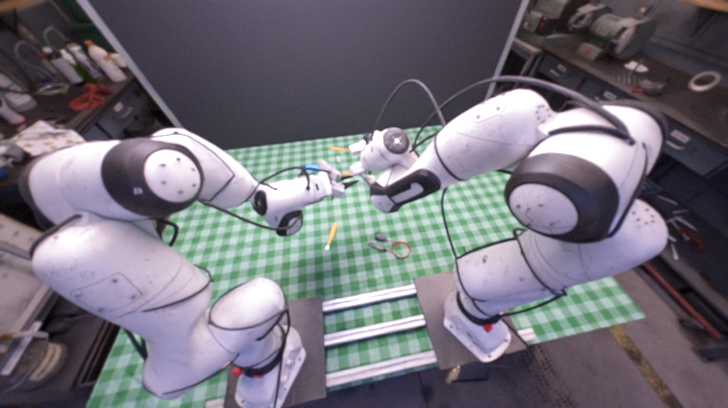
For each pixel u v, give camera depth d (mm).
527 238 394
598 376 1290
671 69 1685
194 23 941
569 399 1229
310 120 1362
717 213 1623
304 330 763
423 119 1501
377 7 1009
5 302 976
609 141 233
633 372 1300
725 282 1392
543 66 2042
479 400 1231
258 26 985
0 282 972
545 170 234
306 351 726
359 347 763
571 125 256
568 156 231
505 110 293
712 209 1642
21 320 1014
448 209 1117
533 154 274
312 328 766
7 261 1001
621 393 1244
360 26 1051
